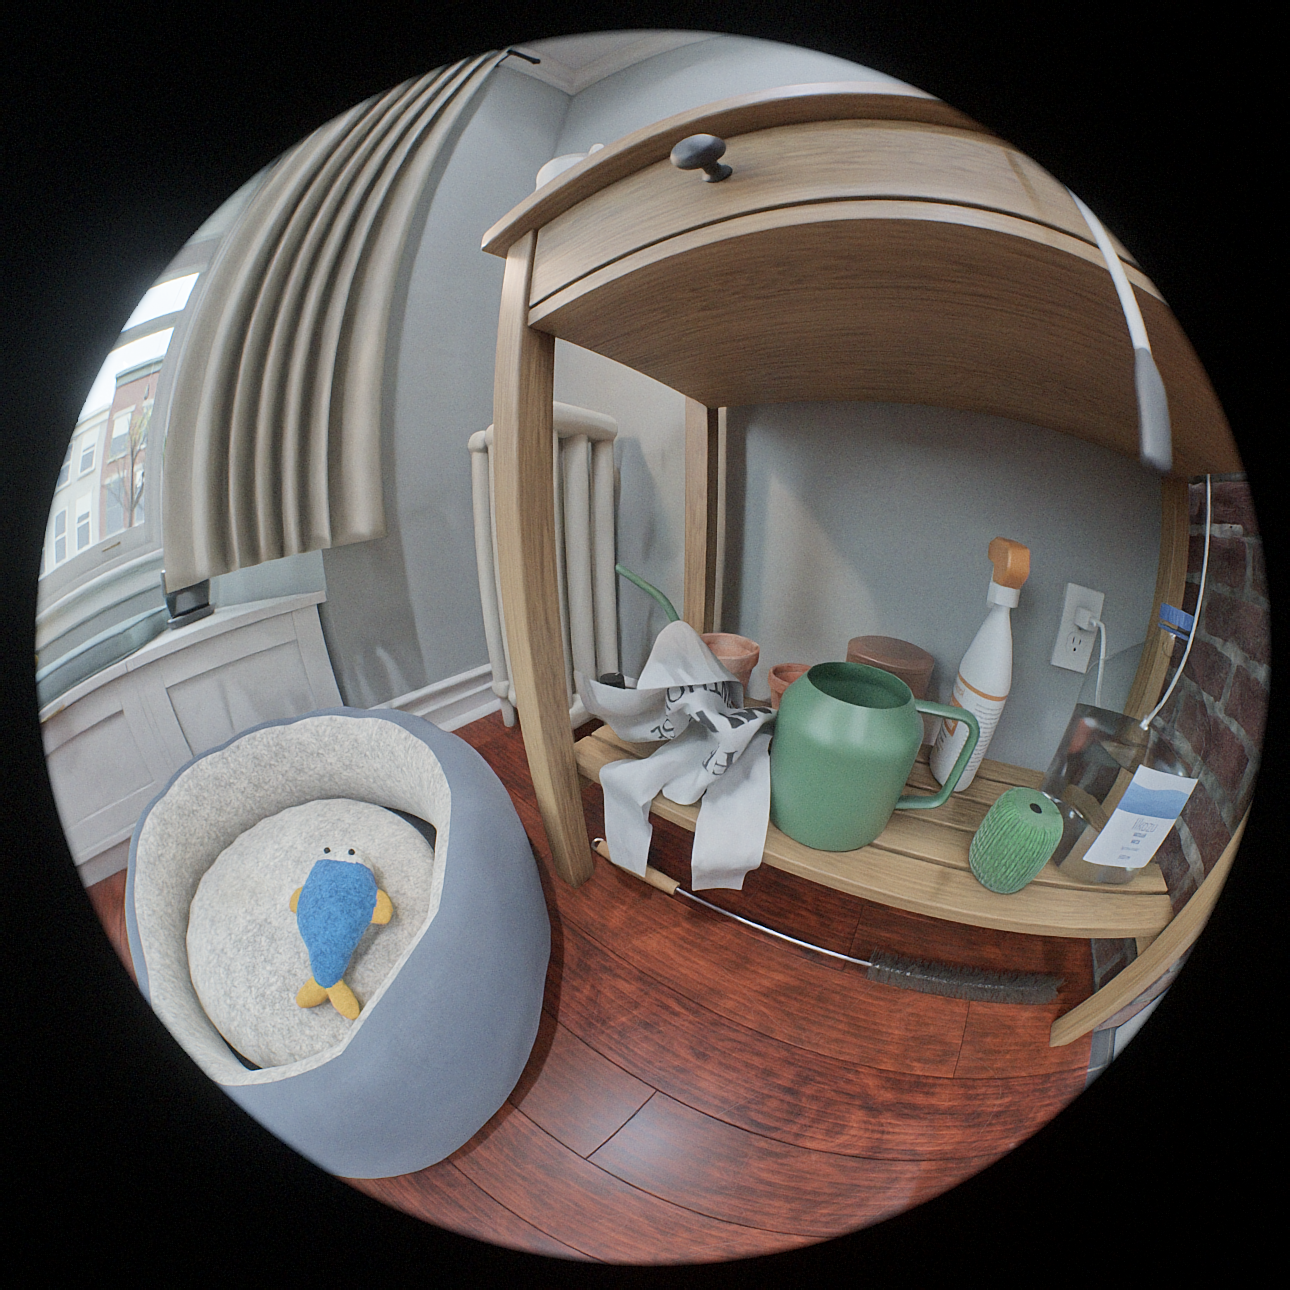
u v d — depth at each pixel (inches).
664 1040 8.66
